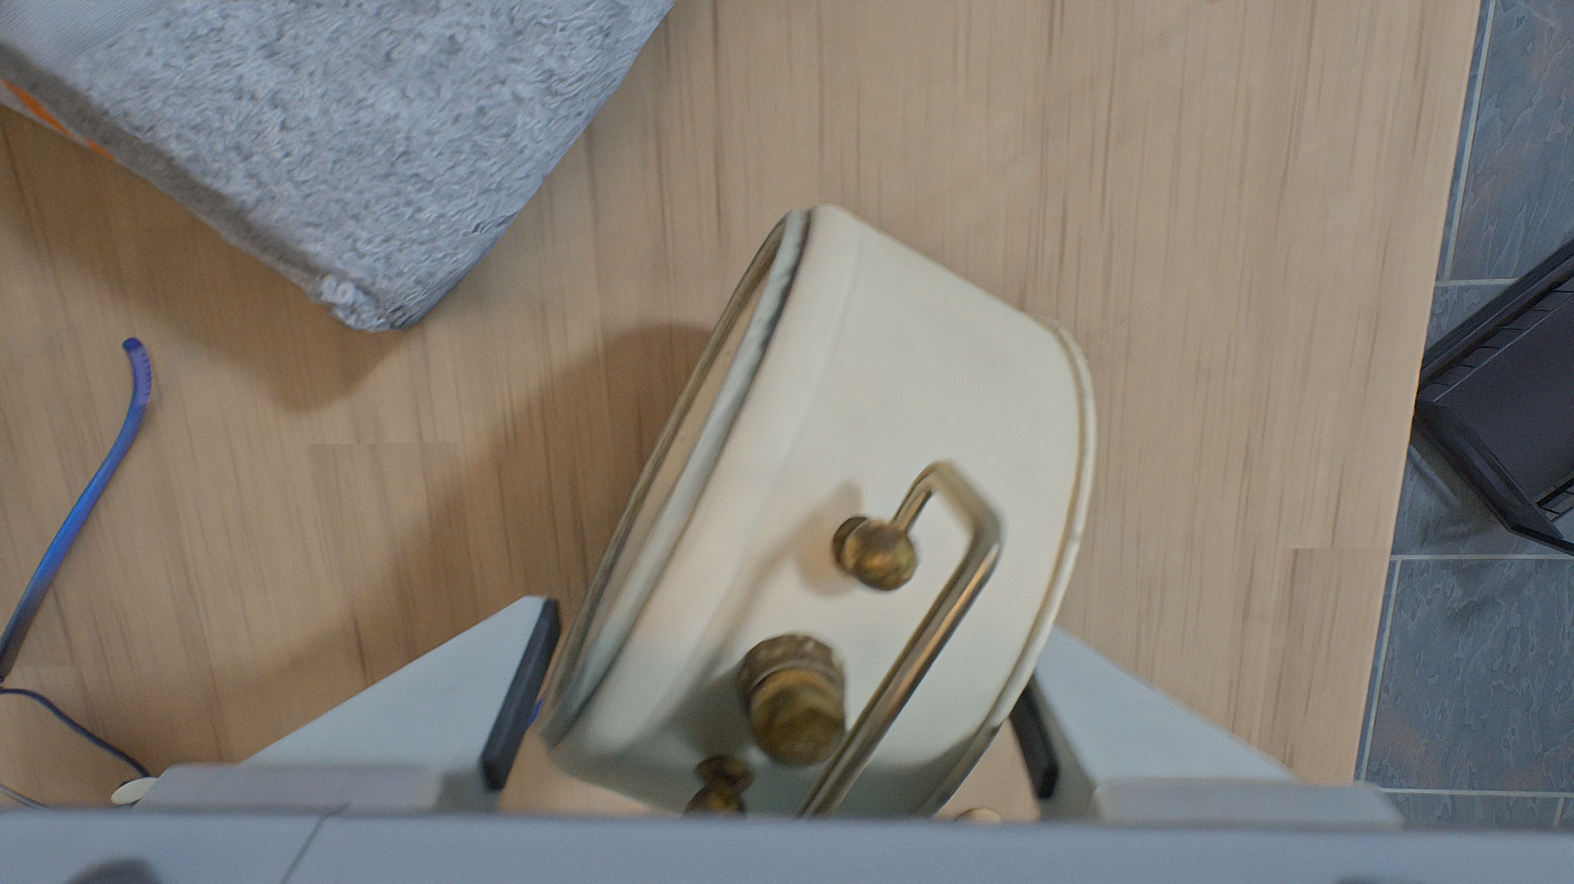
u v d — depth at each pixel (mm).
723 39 178
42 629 234
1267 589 198
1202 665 205
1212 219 178
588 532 211
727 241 189
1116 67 172
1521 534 1046
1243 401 187
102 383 213
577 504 209
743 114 182
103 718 241
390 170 132
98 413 215
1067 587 203
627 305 195
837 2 174
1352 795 73
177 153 129
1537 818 1185
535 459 207
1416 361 182
